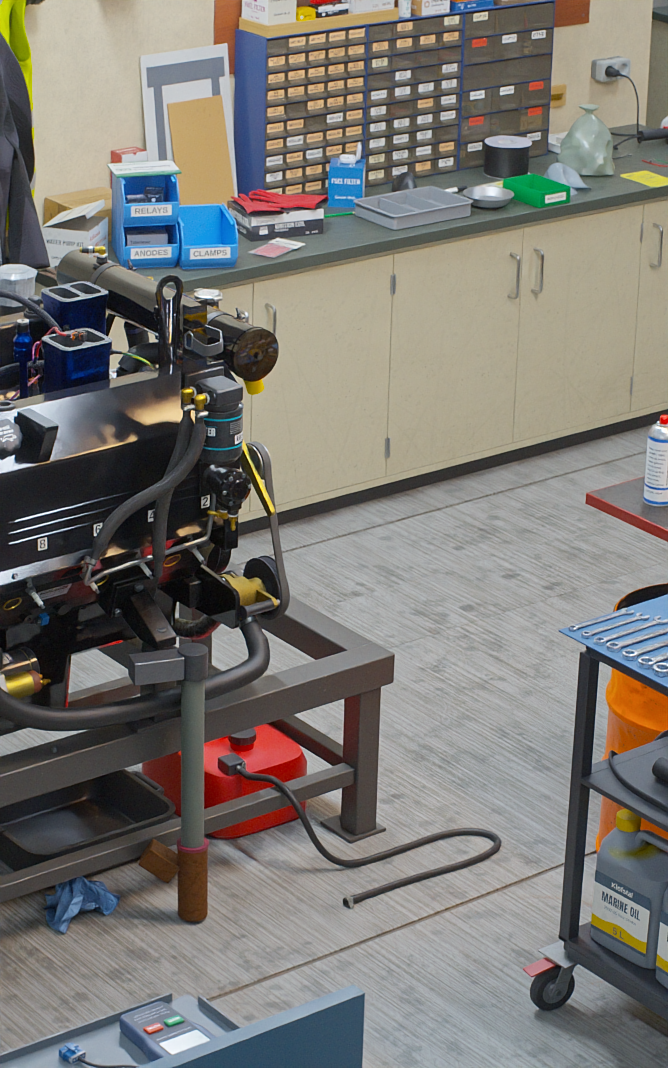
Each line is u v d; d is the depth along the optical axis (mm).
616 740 5944
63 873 5650
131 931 5751
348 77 7928
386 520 7882
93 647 5763
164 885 5935
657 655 5112
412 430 7958
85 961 5633
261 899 5893
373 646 6048
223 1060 3504
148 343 5747
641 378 8494
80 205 7504
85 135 7616
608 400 8434
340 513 7921
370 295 7685
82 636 5731
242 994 5536
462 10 8129
